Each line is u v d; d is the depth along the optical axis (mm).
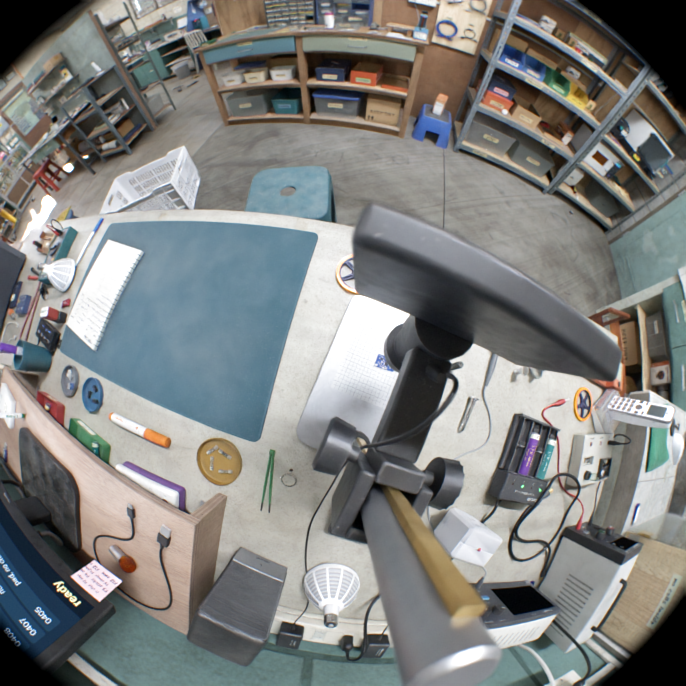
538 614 140
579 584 152
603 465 252
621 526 191
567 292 1140
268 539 287
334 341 322
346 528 105
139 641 113
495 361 316
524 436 290
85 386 324
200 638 125
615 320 812
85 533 184
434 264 62
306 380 327
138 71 1618
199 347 336
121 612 144
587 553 177
